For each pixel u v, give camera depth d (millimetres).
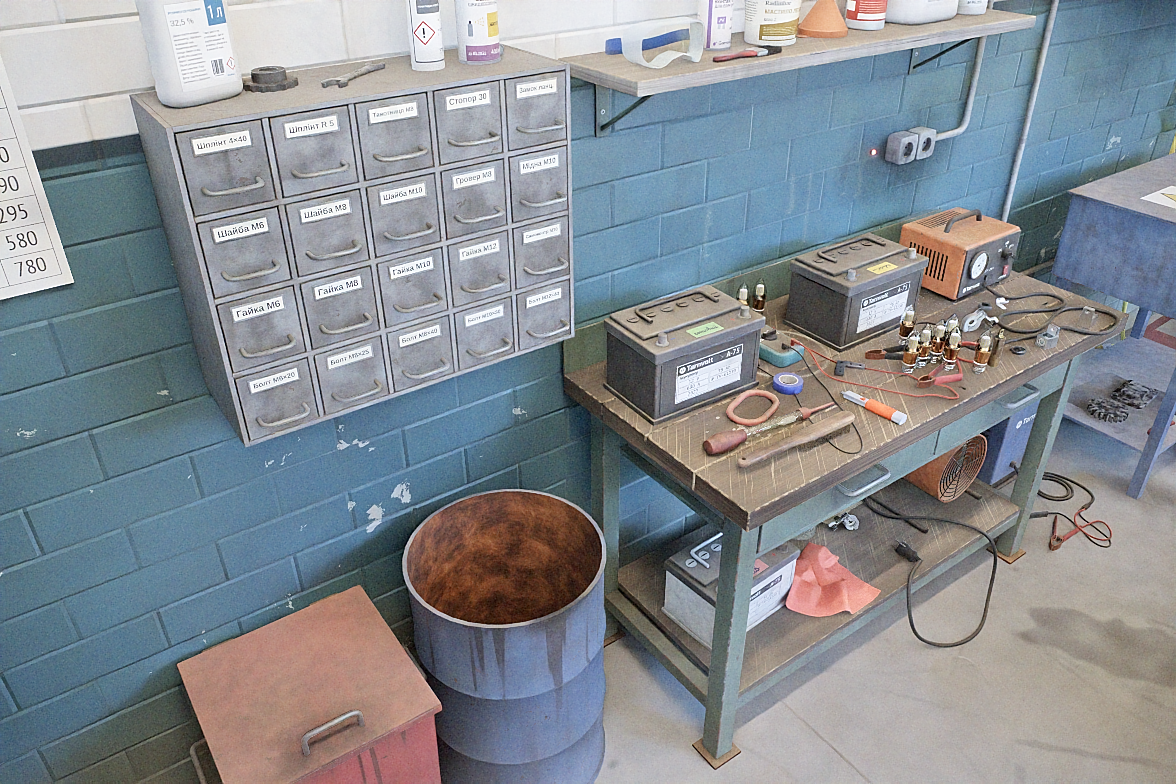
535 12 1542
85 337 1336
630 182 1830
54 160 1212
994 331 2092
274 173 1176
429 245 1361
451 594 1977
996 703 2142
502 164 1374
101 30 1178
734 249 2102
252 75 1230
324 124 1185
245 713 1563
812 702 2153
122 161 1263
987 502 2503
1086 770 1980
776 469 1635
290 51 1332
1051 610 2402
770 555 2087
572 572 1964
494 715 1706
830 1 1749
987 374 1921
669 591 2106
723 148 1939
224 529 1622
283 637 1715
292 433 1619
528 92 1345
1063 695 2159
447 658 1664
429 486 1864
